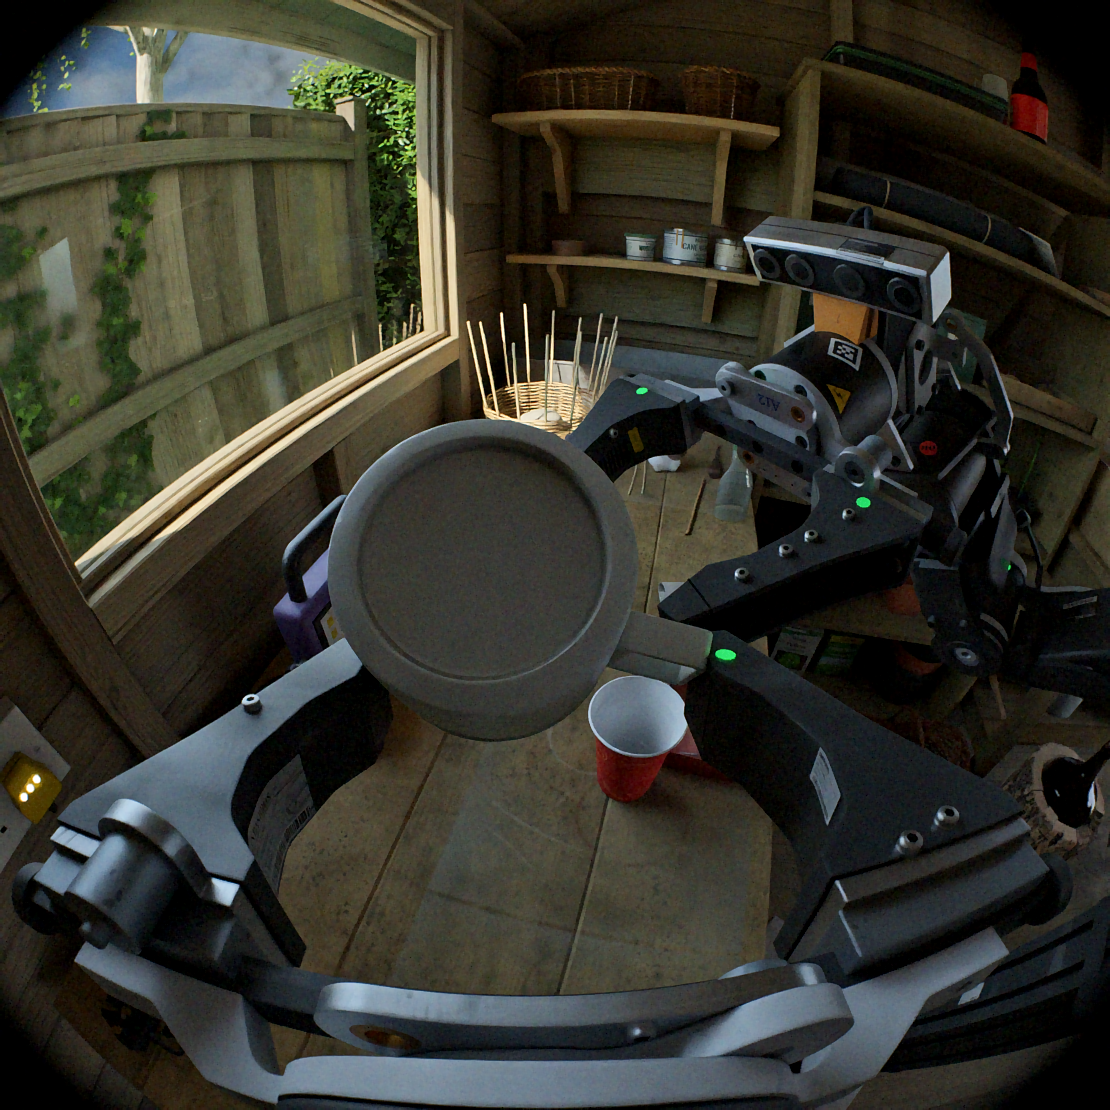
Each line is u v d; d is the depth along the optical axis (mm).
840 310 179
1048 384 798
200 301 1076
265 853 74
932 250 131
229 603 536
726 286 1101
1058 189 530
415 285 1800
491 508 99
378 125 1411
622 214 1093
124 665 348
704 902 359
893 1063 241
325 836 398
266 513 580
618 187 1017
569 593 94
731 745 107
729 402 216
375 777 454
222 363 1174
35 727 276
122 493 967
